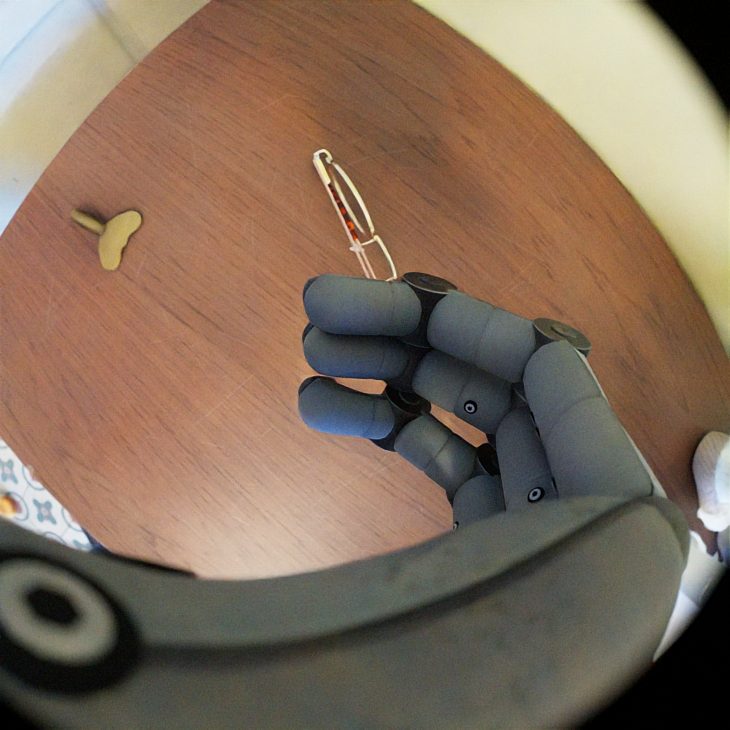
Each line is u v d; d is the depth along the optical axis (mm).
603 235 238
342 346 102
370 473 252
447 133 239
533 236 241
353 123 241
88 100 410
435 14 242
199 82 242
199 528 258
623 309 240
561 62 197
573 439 54
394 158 241
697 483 235
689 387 240
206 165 246
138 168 247
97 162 248
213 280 249
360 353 104
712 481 211
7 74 279
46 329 255
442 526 253
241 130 244
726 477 197
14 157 373
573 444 54
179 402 254
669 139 169
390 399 111
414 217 243
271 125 243
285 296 248
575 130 245
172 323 251
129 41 379
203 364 252
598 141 233
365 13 235
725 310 221
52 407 258
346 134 242
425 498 252
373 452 251
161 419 255
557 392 65
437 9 235
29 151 389
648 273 238
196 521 258
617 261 239
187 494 257
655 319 239
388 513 253
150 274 250
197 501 257
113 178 248
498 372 89
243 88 242
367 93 239
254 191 246
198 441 255
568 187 237
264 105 242
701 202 180
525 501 68
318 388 108
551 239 240
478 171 240
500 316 87
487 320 88
